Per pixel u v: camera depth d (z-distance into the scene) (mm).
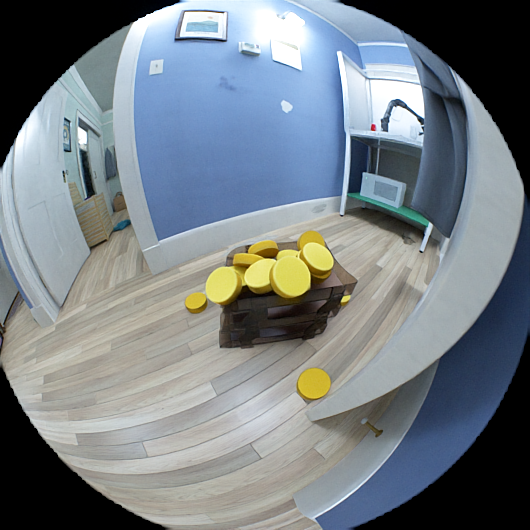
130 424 257
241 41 345
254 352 521
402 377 85
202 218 937
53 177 489
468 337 140
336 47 489
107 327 560
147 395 362
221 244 1083
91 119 1088
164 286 803
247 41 355
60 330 463
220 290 420
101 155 2072
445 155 213
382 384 106
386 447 128
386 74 596
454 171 209
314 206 1417
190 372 454
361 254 978
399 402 254
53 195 546
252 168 947
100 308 651
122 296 736
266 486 161
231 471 202
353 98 906
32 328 352
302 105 842
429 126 196
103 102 1095
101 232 1371
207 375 450
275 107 774
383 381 105
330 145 1178
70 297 696
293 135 958
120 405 300
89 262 1087
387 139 818
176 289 784
